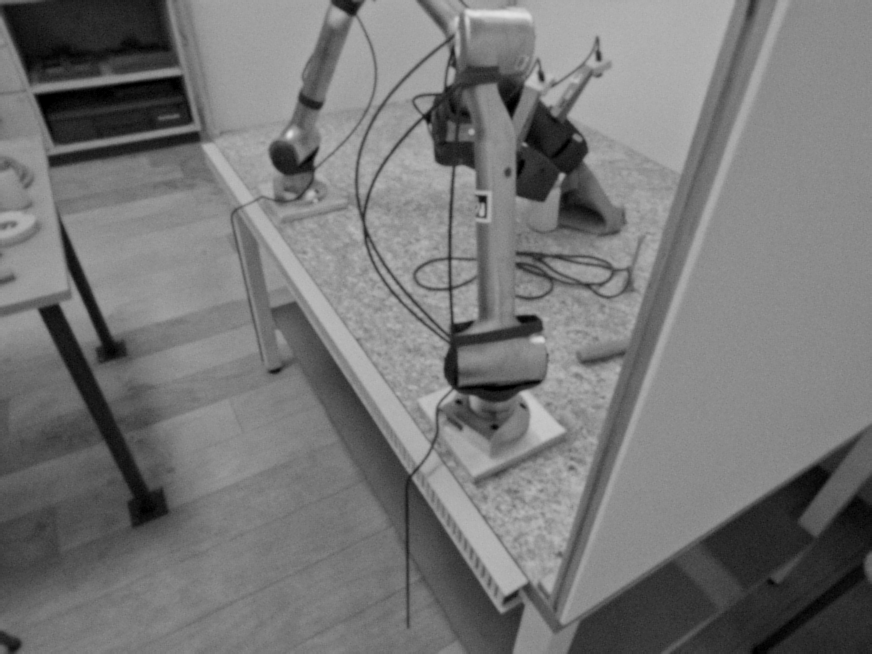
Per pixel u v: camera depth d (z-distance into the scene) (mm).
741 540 1315
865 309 517
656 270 345
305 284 1034
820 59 272
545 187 1049
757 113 270
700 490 575
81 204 2819
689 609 1194
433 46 1680
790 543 1313
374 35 1576
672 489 527
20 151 1549
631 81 1447
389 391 845
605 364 897
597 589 587
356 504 1623
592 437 788
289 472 1696
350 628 1373
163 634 1350
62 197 2864
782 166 308
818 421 660
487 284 680
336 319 963
